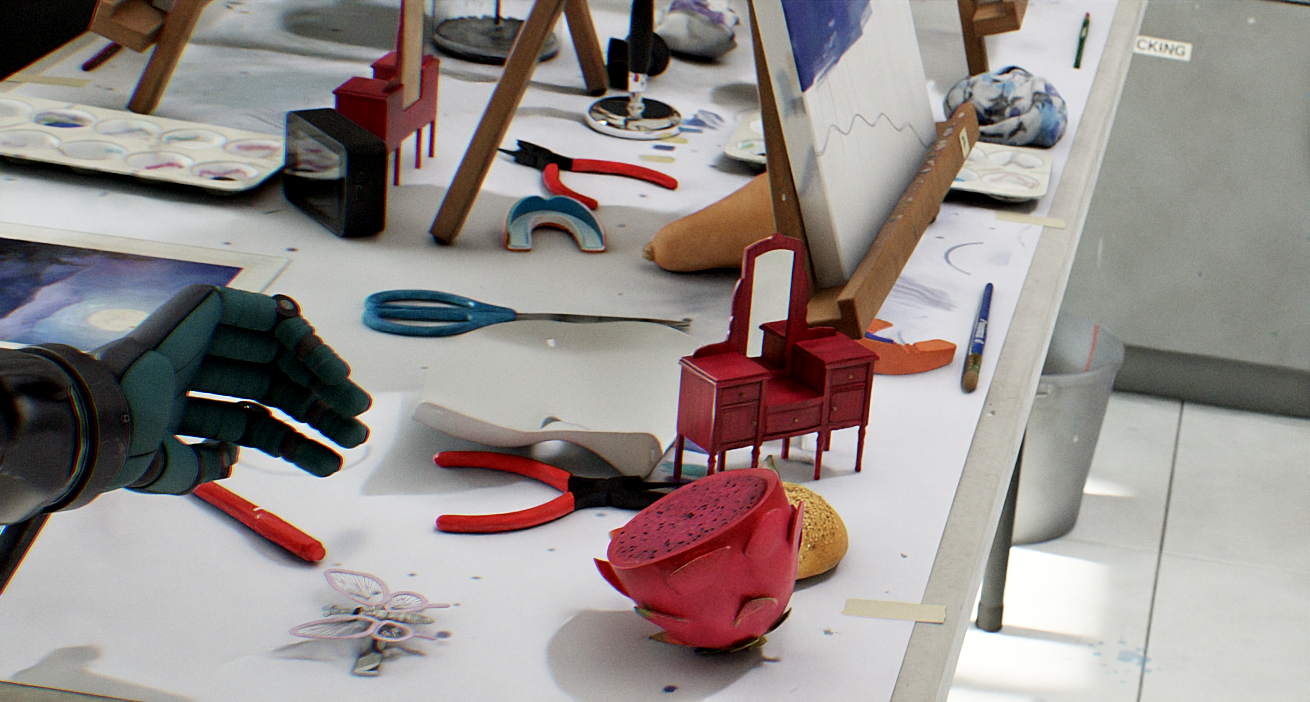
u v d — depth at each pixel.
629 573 1.302
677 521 1.332
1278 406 3.751
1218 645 3.096
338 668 1.284
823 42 1.660
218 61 2.109
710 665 1.334
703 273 1.826
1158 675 3.010
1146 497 3.445
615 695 1.295
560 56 2.241
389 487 1.467
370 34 2.228
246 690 1.255
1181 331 3.656
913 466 1.580
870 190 1.720
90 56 2.078
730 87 2.224
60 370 1.074
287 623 1.317
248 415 1.248
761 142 2.063
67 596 1.313
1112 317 3.655
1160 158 3.583
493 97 1.770
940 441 1.617
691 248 1.805
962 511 1.536
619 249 1.847
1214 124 3.565
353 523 1.423
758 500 1.314
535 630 1.343
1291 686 3.028
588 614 1.365
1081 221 2.178
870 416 1.638
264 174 1.848
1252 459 3.602
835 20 1.695
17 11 4.031
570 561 1.416
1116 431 3.628
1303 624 3.173
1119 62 2.463
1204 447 3.618
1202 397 3.753
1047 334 1.936
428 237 1.820
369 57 2.170
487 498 1.471
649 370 1.605
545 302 1.741
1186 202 3.600
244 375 1.238
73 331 1.600
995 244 1.956
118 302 1.649
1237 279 3.630
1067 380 3.180
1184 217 3.607
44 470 1.072
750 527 1.299
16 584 1.317
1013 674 2.968
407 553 1.400
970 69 2.295
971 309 1.829
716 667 1.333
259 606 1.329
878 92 1.776
